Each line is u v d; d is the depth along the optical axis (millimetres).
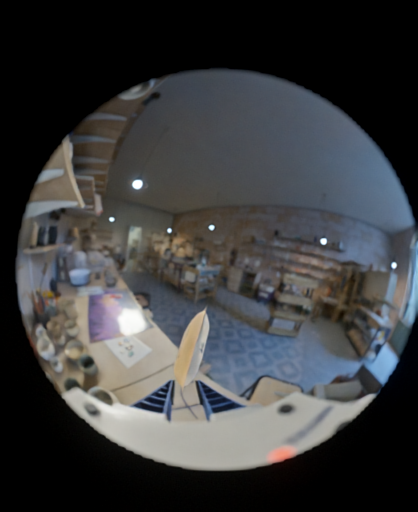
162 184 3276
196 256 6023
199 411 185
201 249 4922
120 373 222
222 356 1309
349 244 2275
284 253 3662
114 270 1316
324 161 1002
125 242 5164
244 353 1398
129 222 5056
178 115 707
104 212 3746
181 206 5639
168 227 7186
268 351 1444
